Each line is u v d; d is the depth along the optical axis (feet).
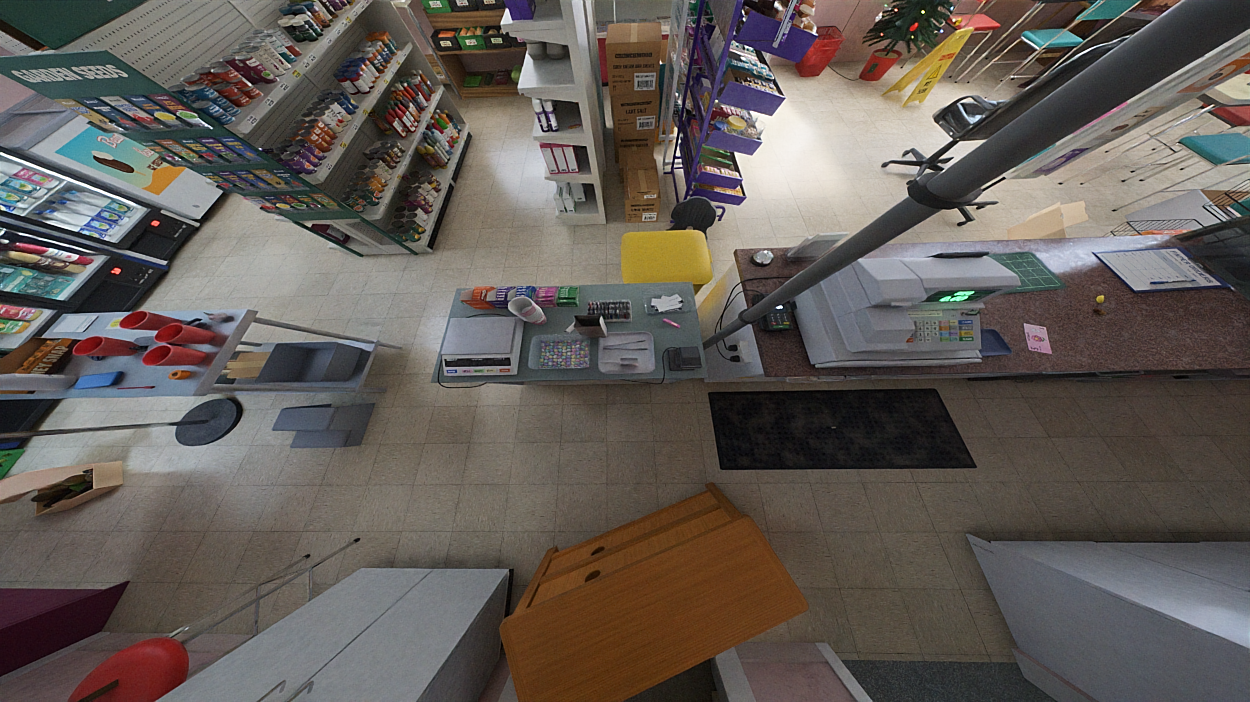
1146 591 3.141
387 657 2.898
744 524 3.430
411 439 5.527
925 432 5.177
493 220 8.086
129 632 4.425
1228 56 3.882
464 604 3.616
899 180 8.111
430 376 6.085
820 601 4.248
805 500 4.816
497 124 10.230
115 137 6.980
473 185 8.797
